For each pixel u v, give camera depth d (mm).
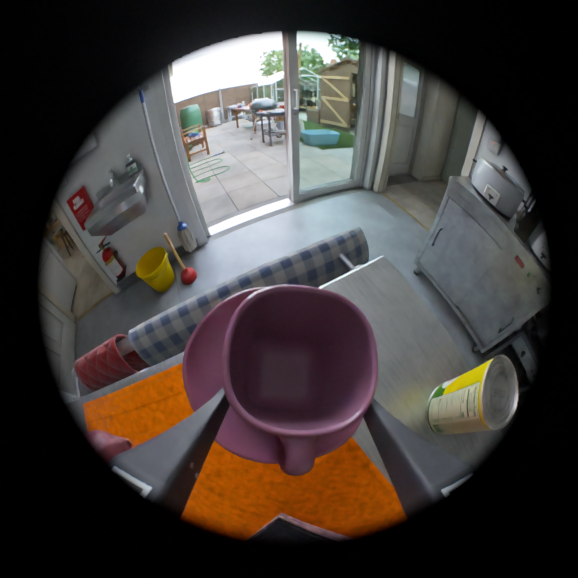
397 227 1740
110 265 1075
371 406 89
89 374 197
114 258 1095
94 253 995
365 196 2029
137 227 1155
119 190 795
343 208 1883
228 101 5141
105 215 672
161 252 1348
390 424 69
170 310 267
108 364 217
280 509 116
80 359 197
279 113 2597
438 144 1909
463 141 1667
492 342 816
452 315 1217
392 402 192
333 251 331
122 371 235
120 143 617
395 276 290
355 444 166
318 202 1939
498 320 765
